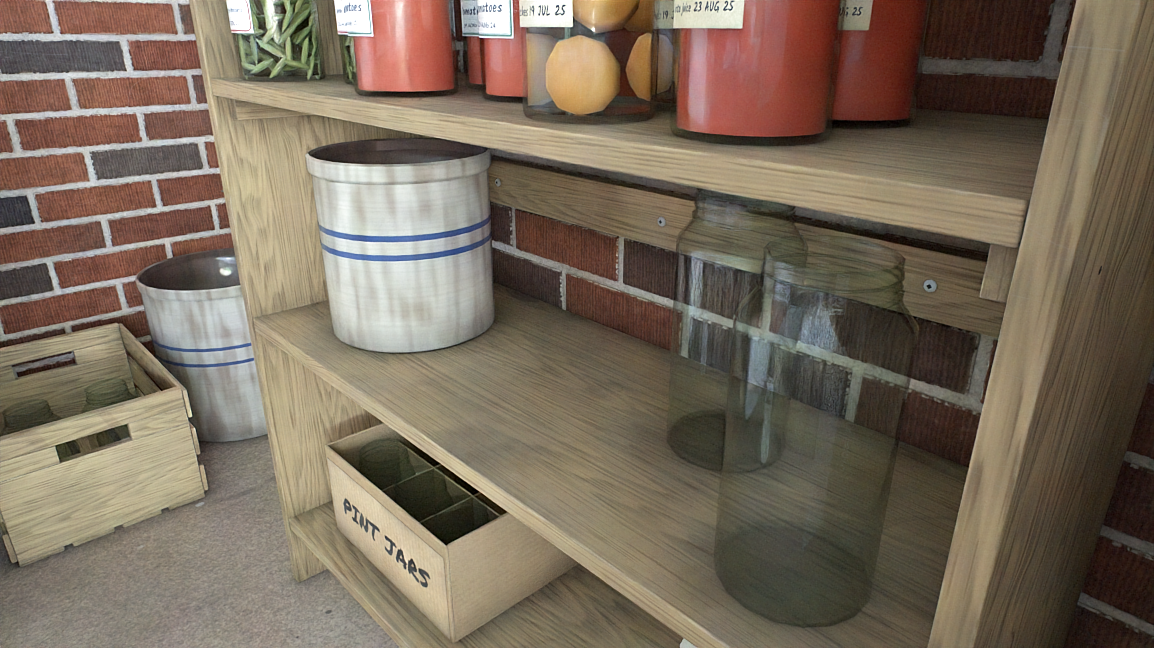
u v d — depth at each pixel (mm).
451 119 527
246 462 1440
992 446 305
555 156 457
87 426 1166
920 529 568
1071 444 373
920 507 595
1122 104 254
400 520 886
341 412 1099
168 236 1616
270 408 1019
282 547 1206
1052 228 268
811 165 341
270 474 1402
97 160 1487
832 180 328
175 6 1512
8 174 1394
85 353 1490
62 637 1024
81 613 1066
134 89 1498
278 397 1022
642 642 872
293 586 1122
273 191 941
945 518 581
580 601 934
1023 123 511
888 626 475
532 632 885
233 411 1486
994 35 558
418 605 913
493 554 873
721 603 493
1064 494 402
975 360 634
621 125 476
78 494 1184
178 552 1192
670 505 594
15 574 1140
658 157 397
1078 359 324
